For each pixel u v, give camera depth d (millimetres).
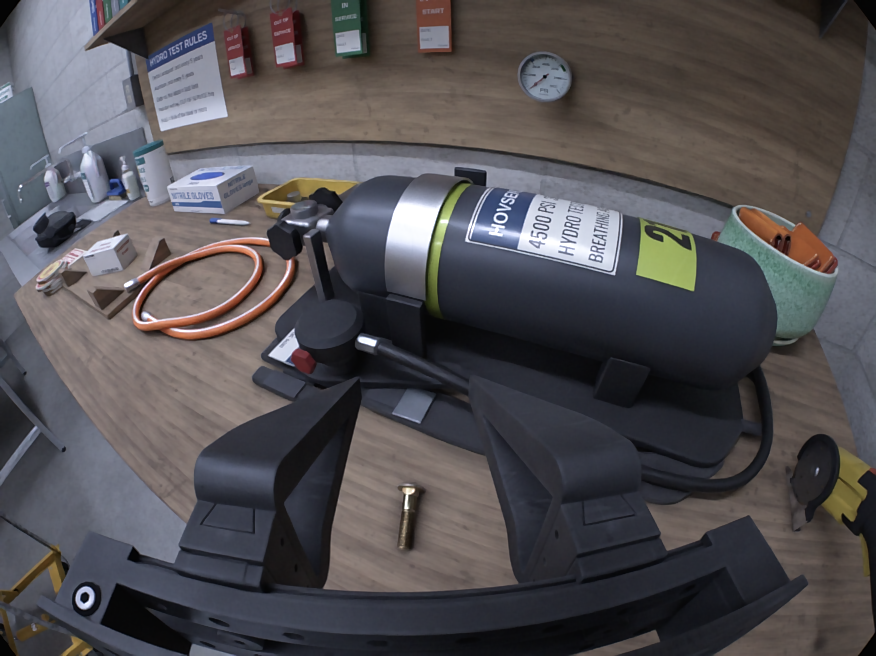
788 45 270
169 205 885
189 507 279
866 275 398
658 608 64
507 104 555
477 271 309
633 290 266
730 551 53
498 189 332
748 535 55
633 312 269
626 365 300
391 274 337
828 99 279
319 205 458
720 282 243
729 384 266
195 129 850
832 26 196
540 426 89
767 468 278
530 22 445
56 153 1419
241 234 679
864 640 94
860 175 318
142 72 767
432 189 326
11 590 510
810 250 336
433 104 603
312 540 92
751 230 389
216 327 449
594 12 395
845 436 278
